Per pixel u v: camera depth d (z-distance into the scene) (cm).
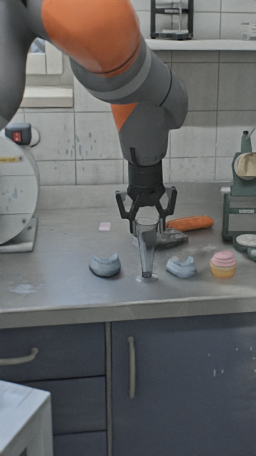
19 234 146.2
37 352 117.4
